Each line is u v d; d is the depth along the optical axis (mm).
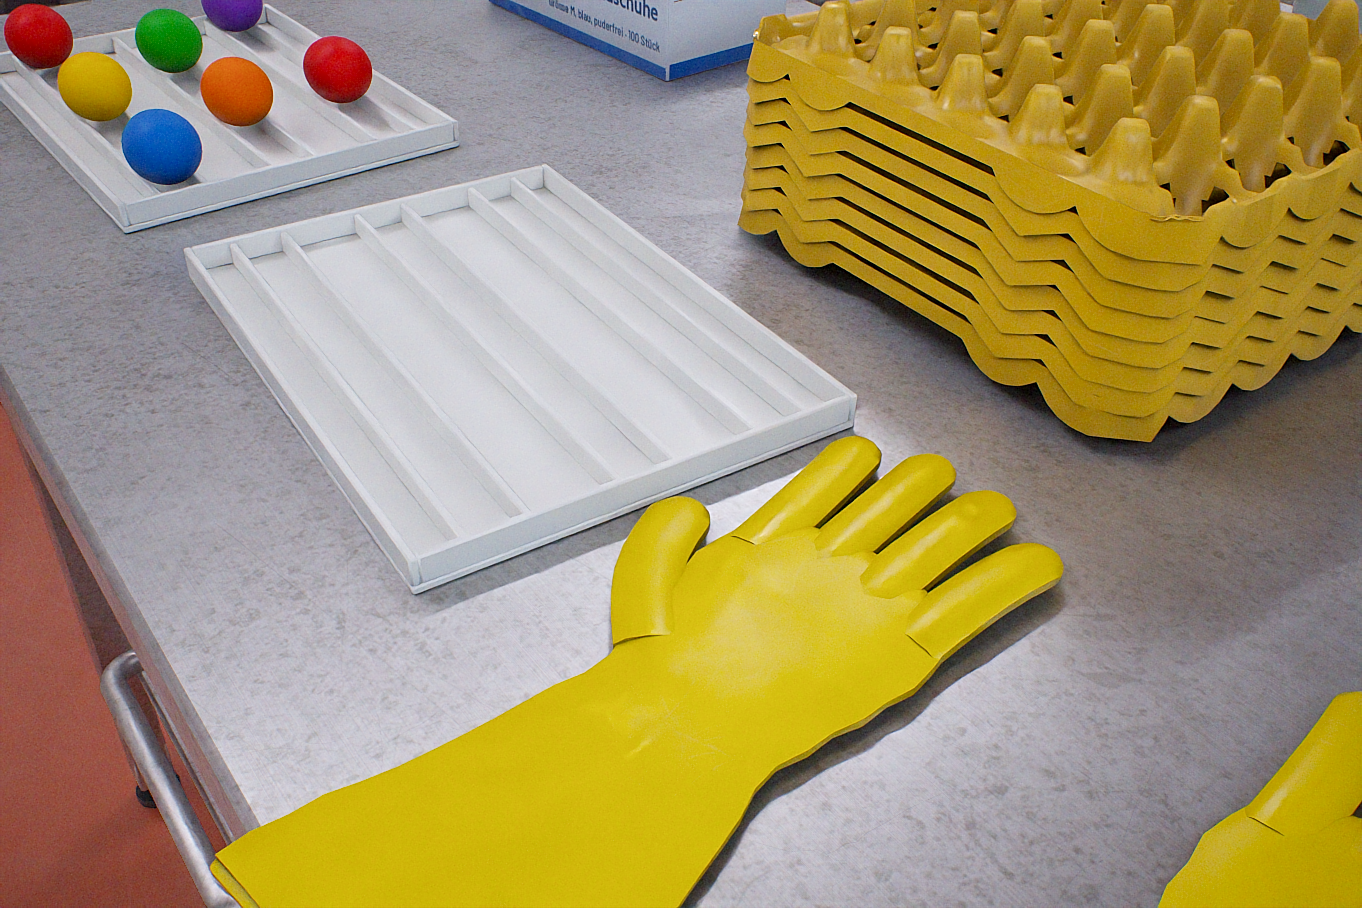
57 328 656
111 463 566
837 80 645
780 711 441
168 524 533
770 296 698
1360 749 428
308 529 532
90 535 529
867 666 459
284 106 893
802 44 683
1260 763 441
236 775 428
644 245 709
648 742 429
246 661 471
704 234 757
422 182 807
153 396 608
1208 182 572
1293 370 648
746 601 485
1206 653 484
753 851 408
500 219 736
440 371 624
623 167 832
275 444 579
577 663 473
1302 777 419
